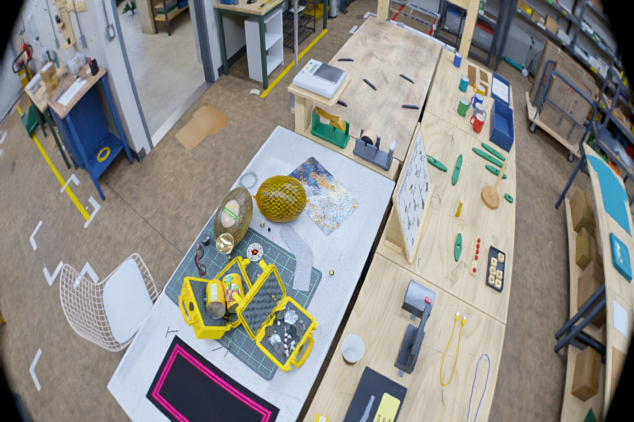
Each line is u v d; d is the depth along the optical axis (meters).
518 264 2.283
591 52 3.113
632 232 1.514
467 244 1.478
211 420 1.009
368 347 1.222
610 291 1.260
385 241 1.466
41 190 2.641
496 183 1.550
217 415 1.021
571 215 2.329
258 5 2.841
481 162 1.794
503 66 4.150
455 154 1.817
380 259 1.435
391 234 1.431
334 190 1.582
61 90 2.003
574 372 1.531
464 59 2.509
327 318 1.246
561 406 1.575
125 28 4.799
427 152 1.812
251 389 1.087
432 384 1.129
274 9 2.959
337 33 4.165
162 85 3.531
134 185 2.665
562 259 2.290
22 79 3.784
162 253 2.301
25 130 3.356
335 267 1.366
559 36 3.187
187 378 1.085
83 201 2.559
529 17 3.377
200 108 3.235
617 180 1.843
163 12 4.114
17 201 2.549
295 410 1.052
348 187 1.598
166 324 1.197
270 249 1.402
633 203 2.620
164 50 4.053
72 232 2.359
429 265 1.418
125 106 2.406
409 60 2.307
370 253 1.985
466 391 1.099
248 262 1.284
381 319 1.285
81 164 2.474
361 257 1.393
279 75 3.545
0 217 2.401
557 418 1.532
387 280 1.380
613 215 1.602
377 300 1.330
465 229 1.526
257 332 1.124
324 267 1.365
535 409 1.619
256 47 3.197
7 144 3.227
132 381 1.048
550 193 2.734
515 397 1.701
